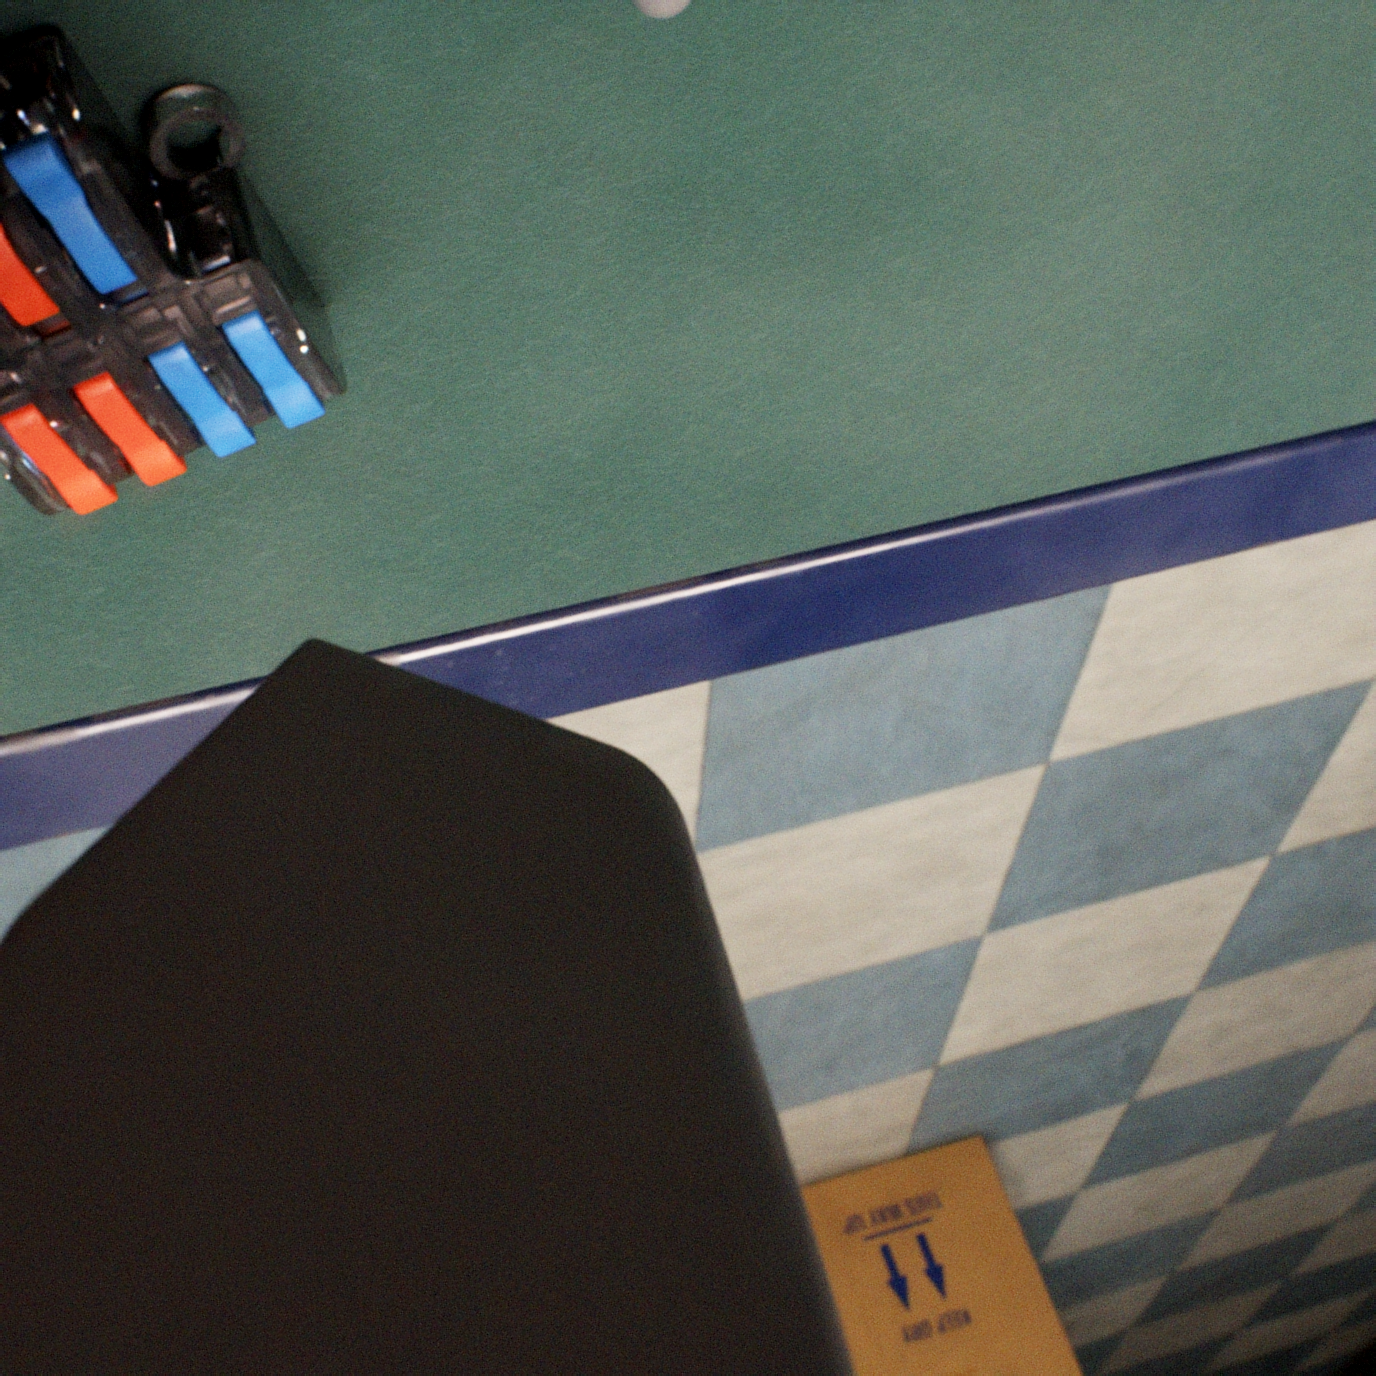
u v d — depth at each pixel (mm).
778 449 204
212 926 64
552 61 156
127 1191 53
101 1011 59
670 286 180
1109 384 213
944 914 1828
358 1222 55
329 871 68
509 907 69
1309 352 219
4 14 139
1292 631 1593
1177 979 2156
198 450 179
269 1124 57
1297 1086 2621
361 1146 57
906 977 1920
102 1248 52
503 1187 57
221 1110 57
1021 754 1620
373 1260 54
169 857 67
